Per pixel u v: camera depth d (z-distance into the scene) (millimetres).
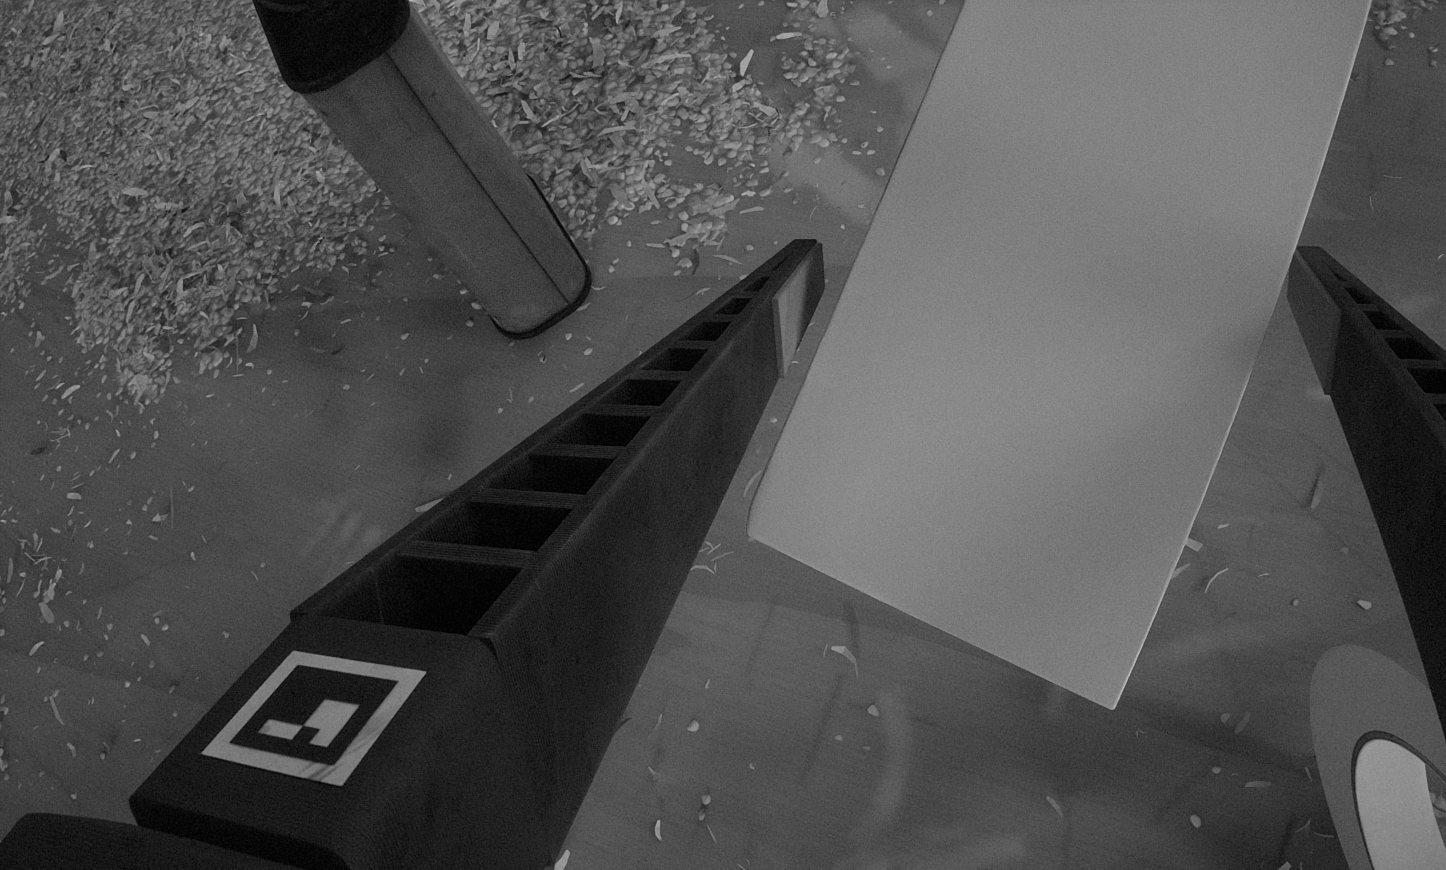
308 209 416
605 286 361
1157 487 153
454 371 363
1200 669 262
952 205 168
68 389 410
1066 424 158
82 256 449
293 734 73
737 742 286
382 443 358
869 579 163
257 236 417
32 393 420
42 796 334
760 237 354
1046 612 155
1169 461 153
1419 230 295
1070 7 167
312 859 65
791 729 283
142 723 336
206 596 350
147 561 364
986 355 163
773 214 356
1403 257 293
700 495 131
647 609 115
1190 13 161
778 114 372
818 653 290
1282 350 292
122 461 388
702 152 375
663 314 350
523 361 357
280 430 372
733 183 366
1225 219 156
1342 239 301
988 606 157
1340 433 278
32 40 552
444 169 290
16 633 367
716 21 403
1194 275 156
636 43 406
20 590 374
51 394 416
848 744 278
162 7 518
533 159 395
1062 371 159
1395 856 211
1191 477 152
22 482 399
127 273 433
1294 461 278
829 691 285
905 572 161
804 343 333
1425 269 290
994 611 157
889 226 170
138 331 414
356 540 344
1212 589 270
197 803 68
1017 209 165
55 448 402
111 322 421
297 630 85
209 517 365
